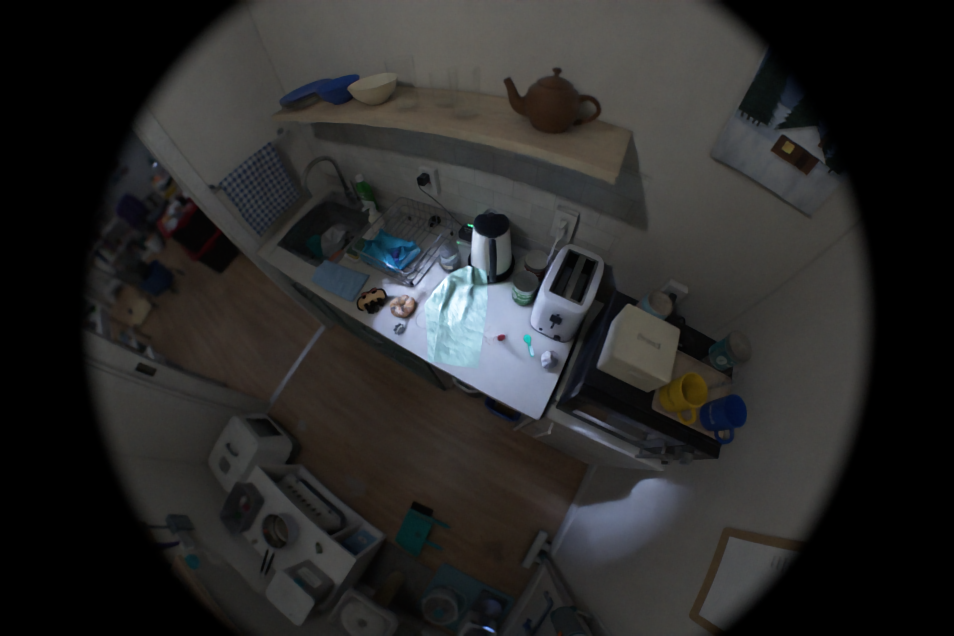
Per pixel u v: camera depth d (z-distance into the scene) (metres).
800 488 0.278
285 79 0.807
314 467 1.490
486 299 0.964
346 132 0.963
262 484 1.047
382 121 0.570
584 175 0.682
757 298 0.633
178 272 2.281
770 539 0.276
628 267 0.873
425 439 1.580
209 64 0.535
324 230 1.372
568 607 0.598
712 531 0.434
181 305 2.153
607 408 0.598
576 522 1.189
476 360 0.865
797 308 0.462
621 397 0.599
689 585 0.386
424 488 1.445
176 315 2.095
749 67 0.264
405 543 1.290
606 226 0.784
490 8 0.410
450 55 0.550
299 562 0.883
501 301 0.960
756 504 0.361
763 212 0.456
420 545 1.286
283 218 1.229
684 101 0.395
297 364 1.817
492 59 0.522
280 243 1.160
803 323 0.429
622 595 0.558
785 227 0.438
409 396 1.705
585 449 1.030
